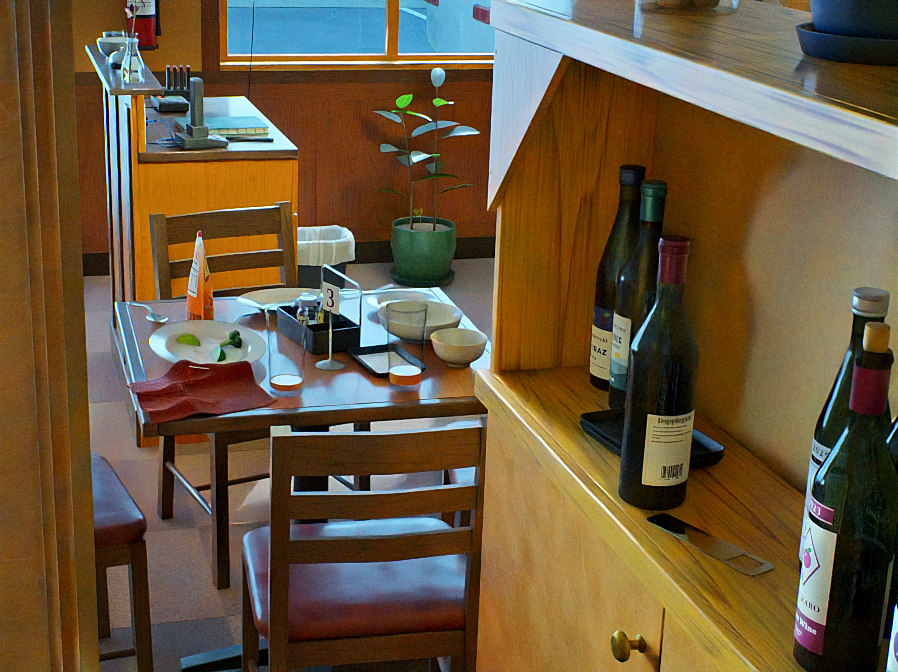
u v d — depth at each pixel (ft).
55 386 2.150
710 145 6.218
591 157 6.646
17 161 1.638
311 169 20.943
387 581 9.076
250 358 9.763
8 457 1.735
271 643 8.529
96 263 20.458
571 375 6.827
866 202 5.132
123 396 16.072
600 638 5.755
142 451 14.725
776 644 4.555
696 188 6.365
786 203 5.650
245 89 20.328
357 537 8.391
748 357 6.008
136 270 14.271
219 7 19.892
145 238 14.201
